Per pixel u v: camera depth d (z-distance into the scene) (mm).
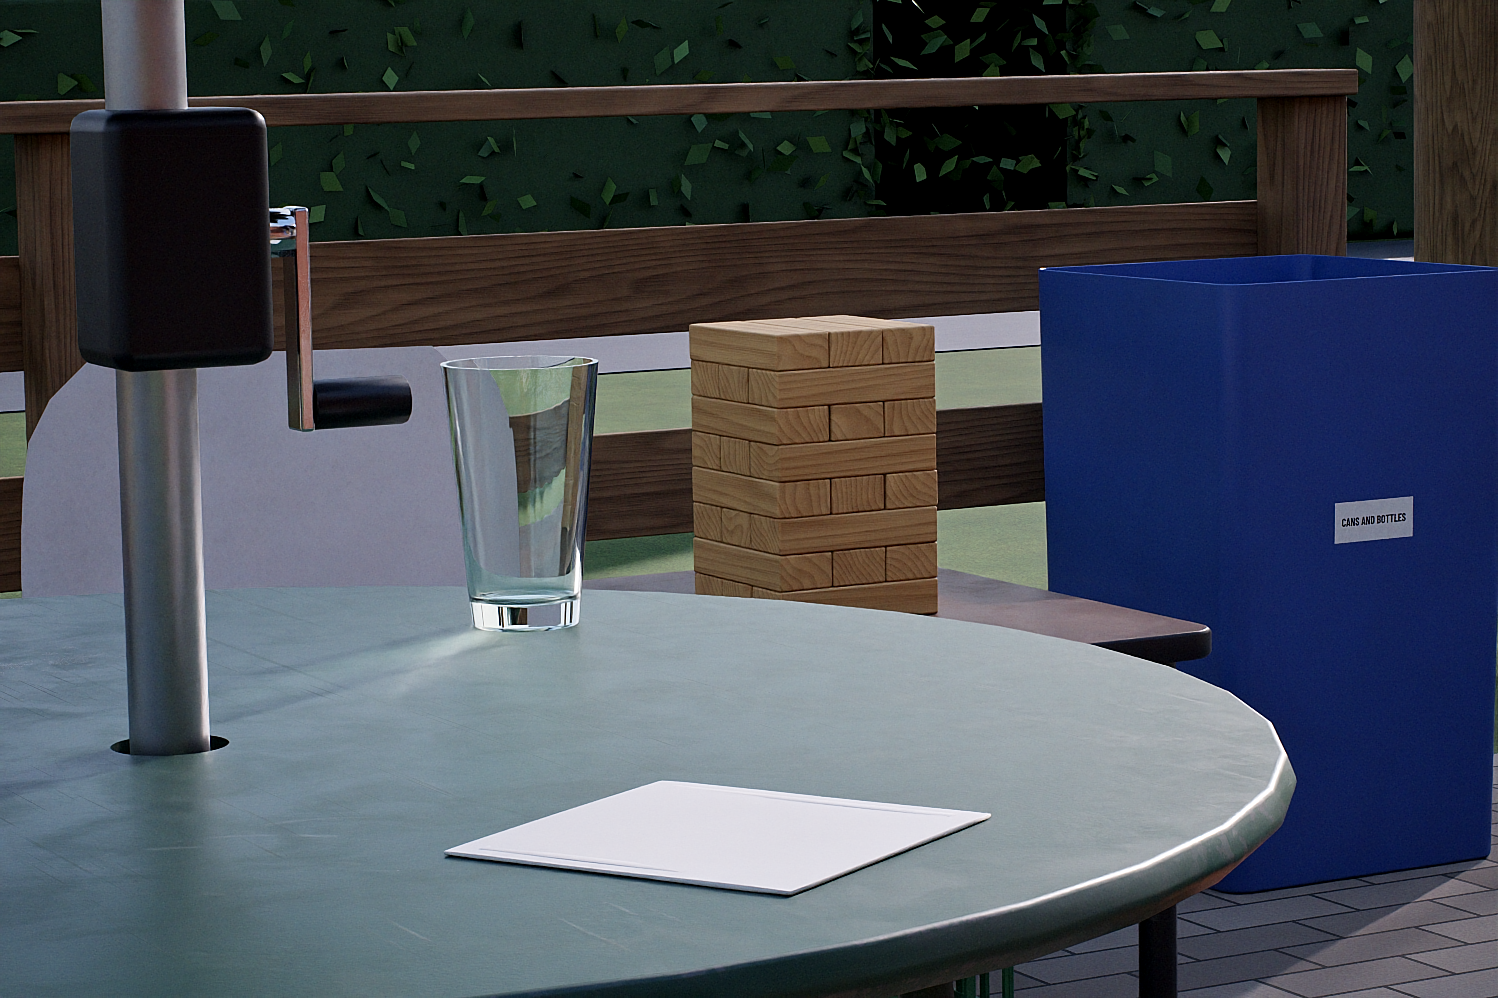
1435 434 4756
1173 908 3941
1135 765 1725
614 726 1845
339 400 1831
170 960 1391
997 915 1448
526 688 1957
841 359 3947
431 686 1969
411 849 1574
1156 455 4747
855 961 1399
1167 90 5101
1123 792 1665
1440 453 4763
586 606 2234
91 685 1991
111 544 2841
